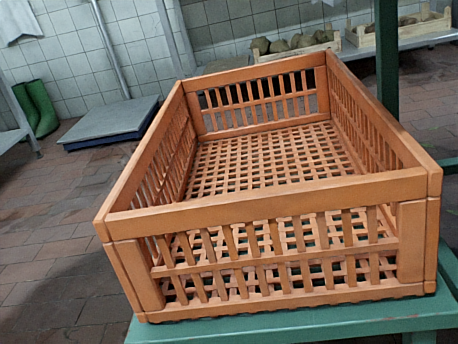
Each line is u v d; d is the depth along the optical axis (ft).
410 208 1.077
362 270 1.380
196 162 2.465
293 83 2.499
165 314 1.351
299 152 2.278
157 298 1.315
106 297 3.562
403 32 6.687
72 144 7.122
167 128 2.091
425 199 1.065
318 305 1.334
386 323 1.236
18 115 6.910
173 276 1.279
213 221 1.143
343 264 1.427
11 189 6.300
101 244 4.339
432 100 5.768
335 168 2.101
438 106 5.546
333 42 6.830
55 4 8.159
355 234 1.554
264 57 7.046
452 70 6.662
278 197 1.087
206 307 1.322
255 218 1.128
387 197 1.064
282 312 1.342
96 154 6.864
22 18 8.179
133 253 1.223
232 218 1.133
